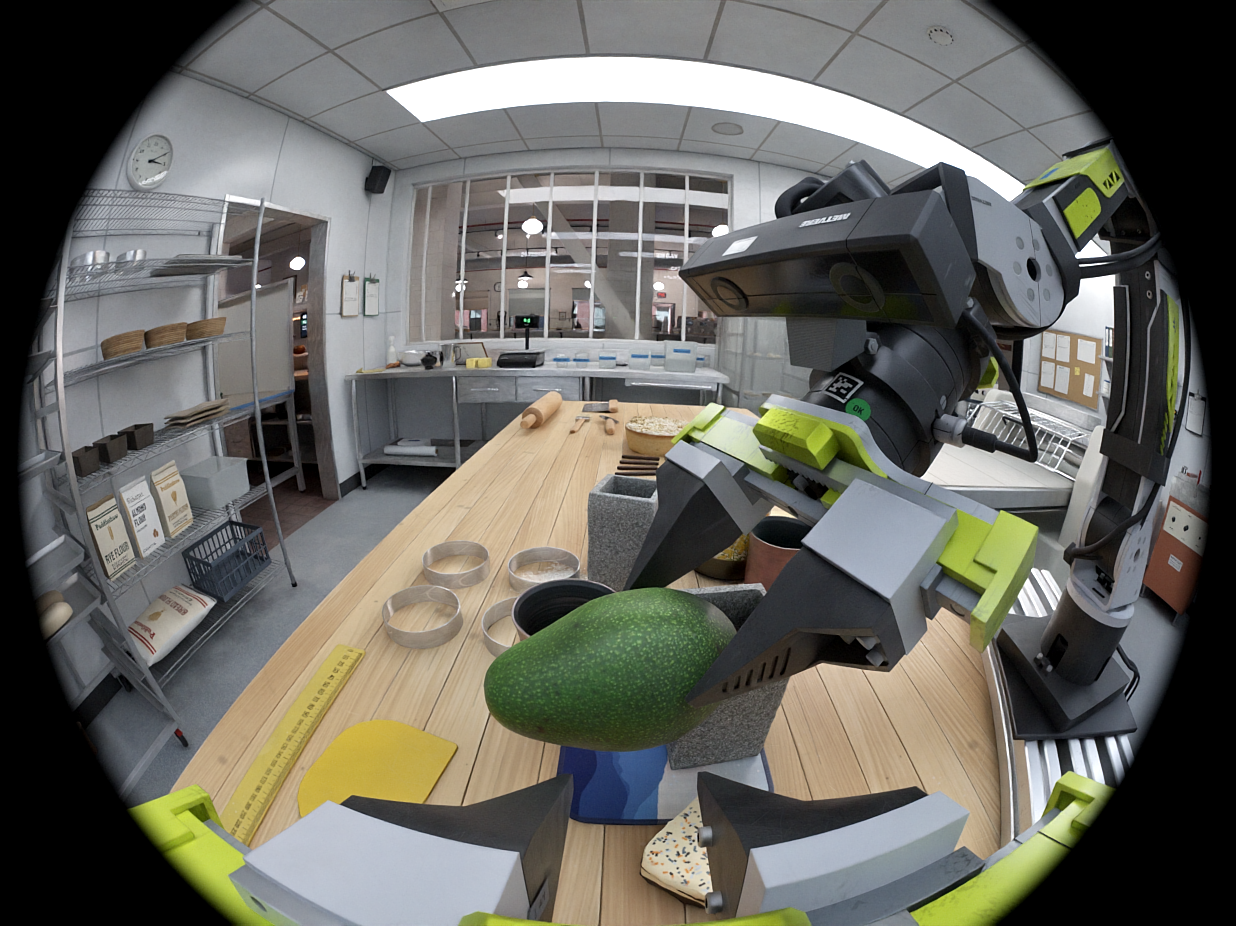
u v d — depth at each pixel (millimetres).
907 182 142
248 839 110
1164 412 94
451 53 1333
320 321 2452
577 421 1237
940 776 191
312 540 2230
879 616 91
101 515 619
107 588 485
